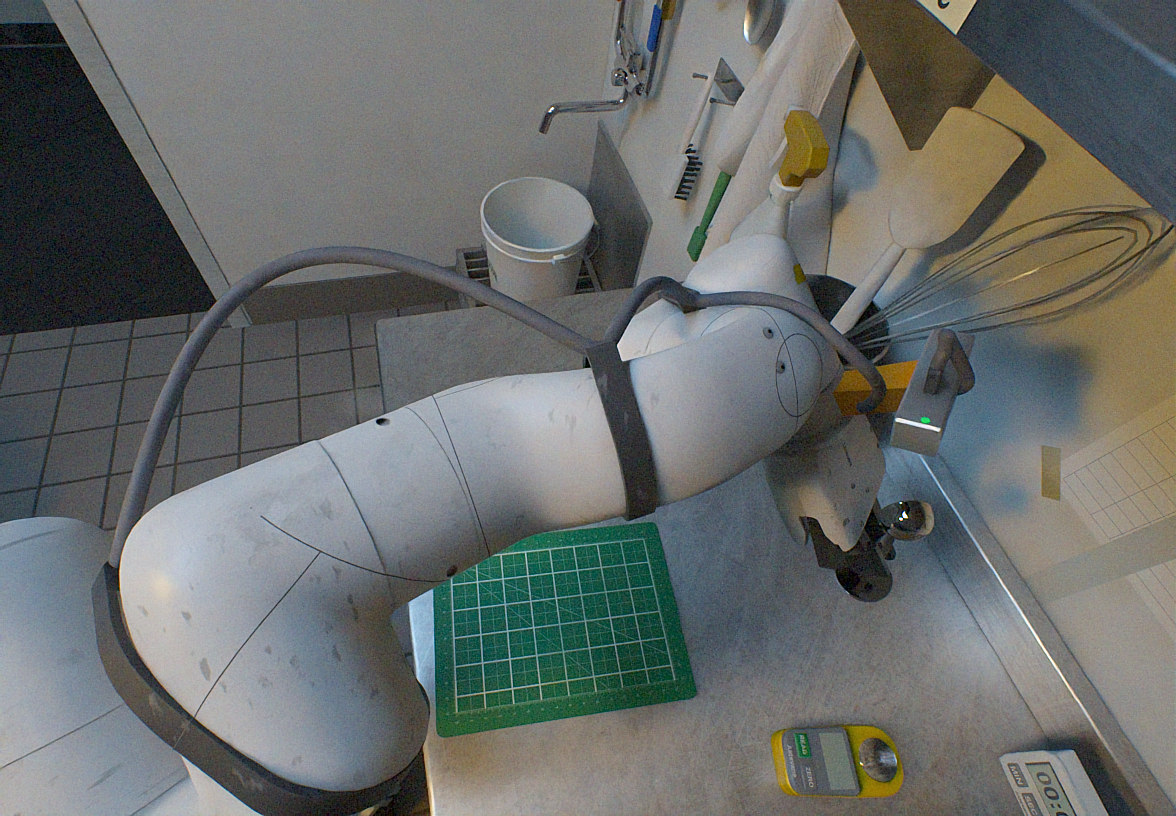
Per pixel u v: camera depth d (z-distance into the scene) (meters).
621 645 0.569
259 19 1.172
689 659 0.571
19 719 0.231
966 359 0.333
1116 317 0.473
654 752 0.525
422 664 0.545
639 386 0.261
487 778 0.502
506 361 0.745
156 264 1.919
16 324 1.741
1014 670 0.585
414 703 0.241
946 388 0.347
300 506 0.223
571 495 0.272
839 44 0.675
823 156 0.590
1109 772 0.511
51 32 2.482
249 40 1.197
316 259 0.259
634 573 0.609
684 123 1.106
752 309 0.305
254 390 1.699
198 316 1.822
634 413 0.257
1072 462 0.525
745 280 0.357
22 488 1.480
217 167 1.395
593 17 1.333
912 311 0.668
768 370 0.285
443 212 1.665
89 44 1.129
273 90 1.287
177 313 1.820
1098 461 0.504
